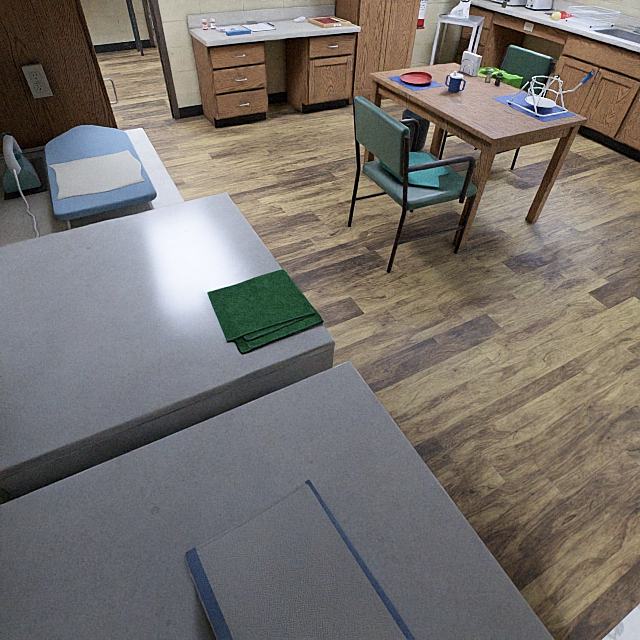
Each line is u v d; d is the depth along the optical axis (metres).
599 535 1.512
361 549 0.597
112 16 5.532
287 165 3.463
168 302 0.936
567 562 1.447
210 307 0.929
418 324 2.239
